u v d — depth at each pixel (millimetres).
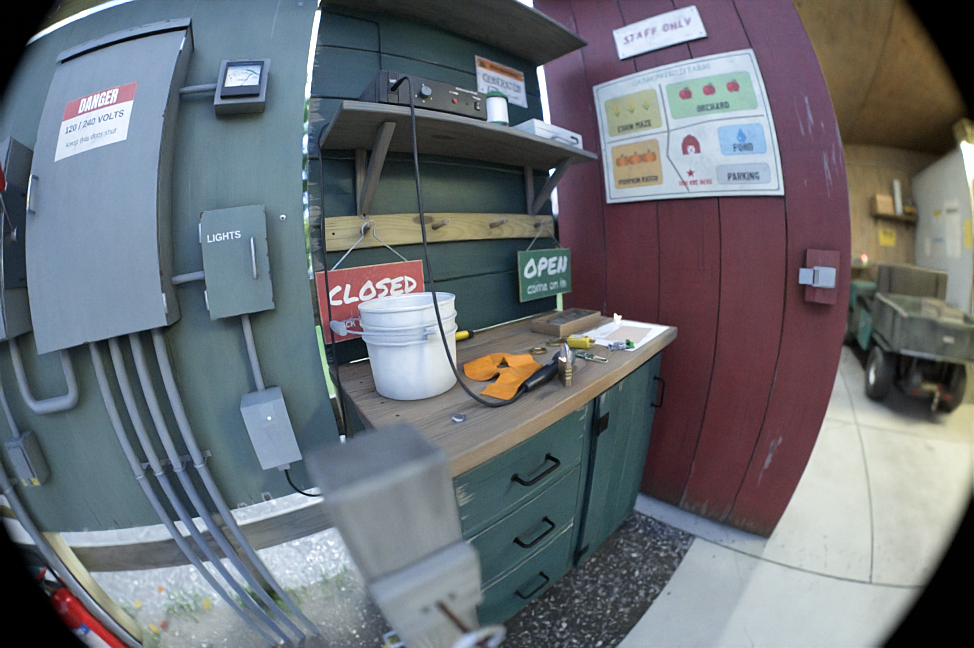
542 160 1090
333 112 732
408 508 180
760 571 616
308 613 696
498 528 586
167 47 269
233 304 497
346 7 663
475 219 1051
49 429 203
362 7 695
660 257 1110
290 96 563
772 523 739
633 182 1122
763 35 526
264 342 612
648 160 1048
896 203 1443
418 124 678
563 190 1412
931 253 939
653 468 1229
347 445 204
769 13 459
